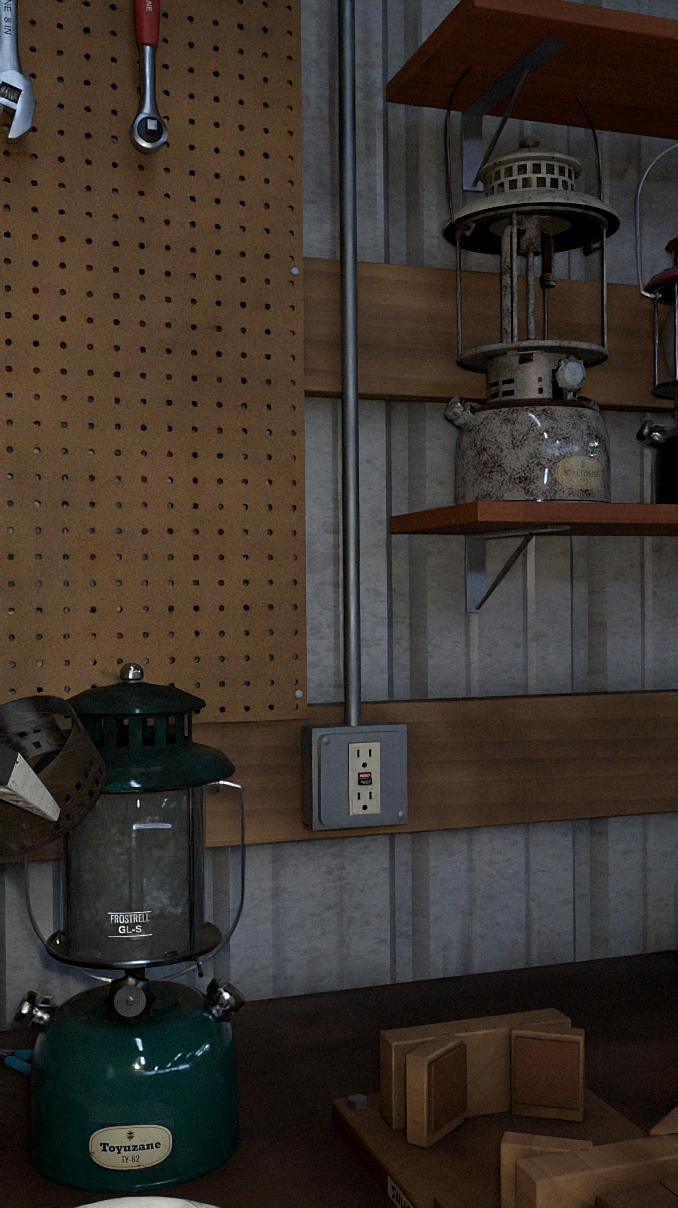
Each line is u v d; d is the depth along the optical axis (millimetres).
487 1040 910
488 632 1361
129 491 1171
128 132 1169
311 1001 1229
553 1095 898
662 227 1433
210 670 1197
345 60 1235
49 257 1145
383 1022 1167
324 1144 909
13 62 1088
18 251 1136
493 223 1266
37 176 1141
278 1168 871
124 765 847
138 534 1174
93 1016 882
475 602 1310
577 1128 887
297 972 1290
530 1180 680
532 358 1218
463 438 1199
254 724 1235
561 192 1144
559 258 1388
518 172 1254
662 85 1241
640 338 1380
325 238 1297
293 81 1222
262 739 1237
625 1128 887
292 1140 916
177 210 1185
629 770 1377
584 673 1423
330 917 1302
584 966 1336
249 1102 985
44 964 1205
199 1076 861
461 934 1352
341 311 1242
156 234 1178
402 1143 866
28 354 1139
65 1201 827
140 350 1196
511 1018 935
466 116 1304
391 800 1227
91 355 1158
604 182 1407
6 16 1087
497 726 1323
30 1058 1074
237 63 1204
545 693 1385
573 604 1418
